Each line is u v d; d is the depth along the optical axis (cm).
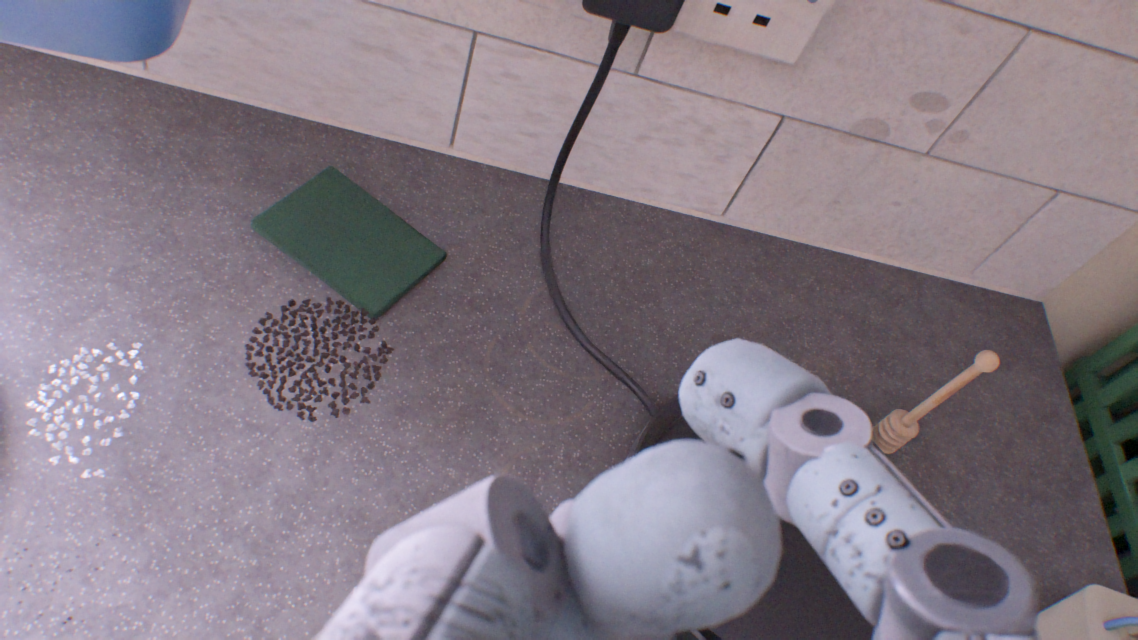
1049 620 50.7
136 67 57.2
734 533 11.2
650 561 11.2
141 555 41.8
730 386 18.5
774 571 11.9
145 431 45.1
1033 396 63.1
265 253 52.8
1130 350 70.8
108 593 40.6
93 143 53.9
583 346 54.5
